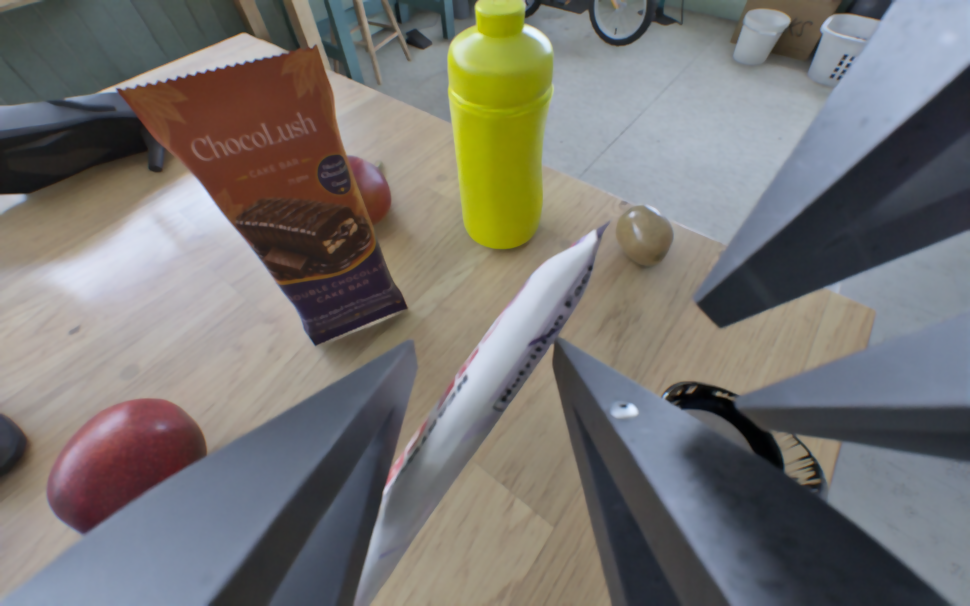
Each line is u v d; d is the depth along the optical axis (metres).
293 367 0.301
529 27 0.256
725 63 2.286
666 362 0.296
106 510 0.199
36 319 0.331
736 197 1.642
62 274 0.359
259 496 0.050
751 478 0.051
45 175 0.424
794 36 2.237
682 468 0.054
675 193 1.664
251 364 0.303
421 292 0.338
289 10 1.693
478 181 0.306
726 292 0.065
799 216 0.055
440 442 0.085
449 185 0.417
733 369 0.292
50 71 1.591
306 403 0.071
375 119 0.492
